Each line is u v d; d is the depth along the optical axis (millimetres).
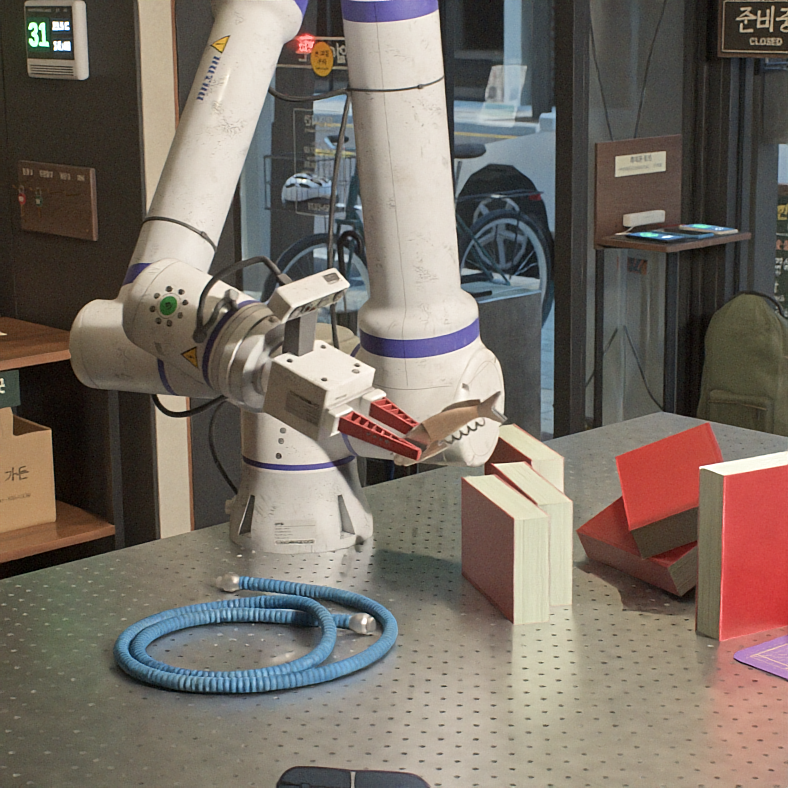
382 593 2281
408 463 1731
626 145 4636
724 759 1782
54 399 4015
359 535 2484
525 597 2159
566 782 1735
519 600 2157
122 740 1845
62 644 2118
